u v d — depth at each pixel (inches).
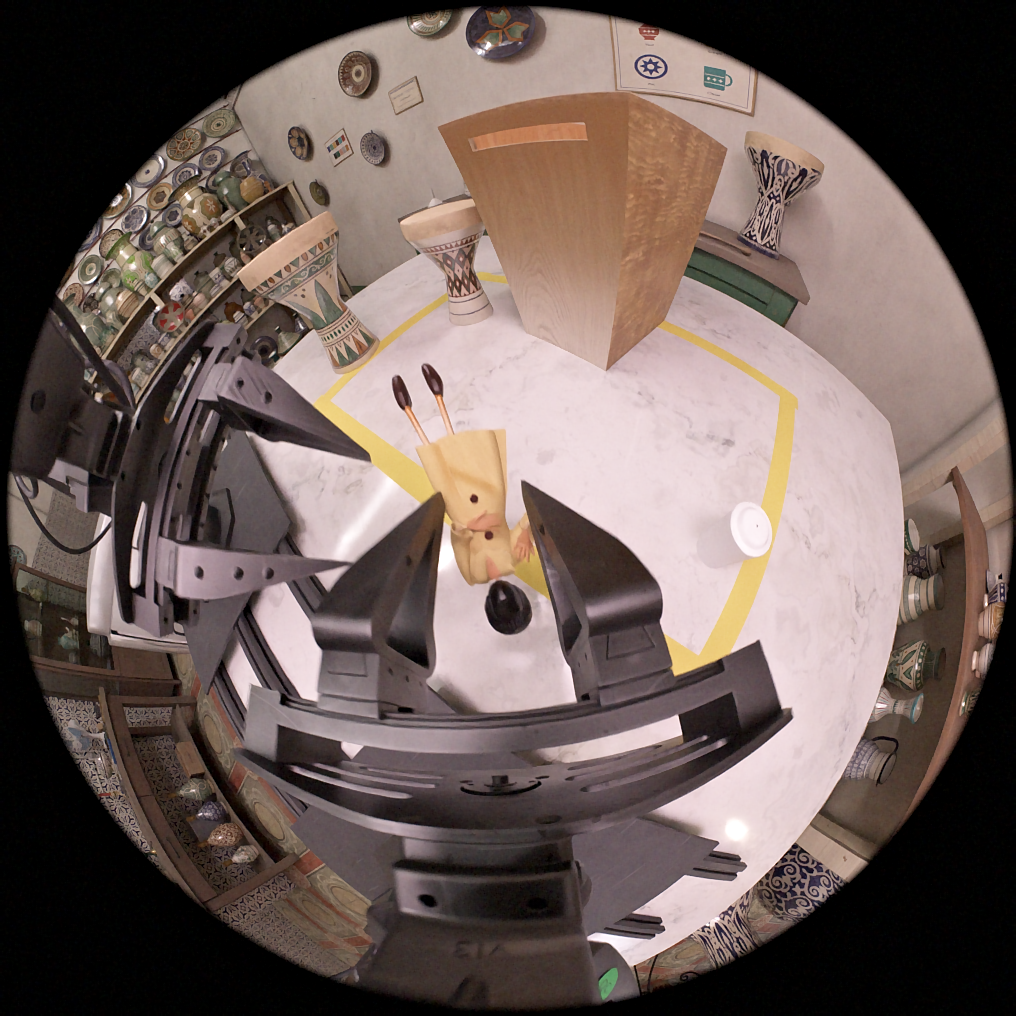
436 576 4.40
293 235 6.88
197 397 2.66
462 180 29.18
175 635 18.70
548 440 12.58
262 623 11.25
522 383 14.06
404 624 3.71
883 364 11.74
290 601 11.50
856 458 9.50
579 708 2.11
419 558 3.72
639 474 11.43
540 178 5.20
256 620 11.35
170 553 2.22
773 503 9.91
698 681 2.06
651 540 10.39
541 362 14.50
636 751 2.55
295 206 43.84
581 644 2.67
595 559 2.81
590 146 3.25
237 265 40.39
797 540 9.07
